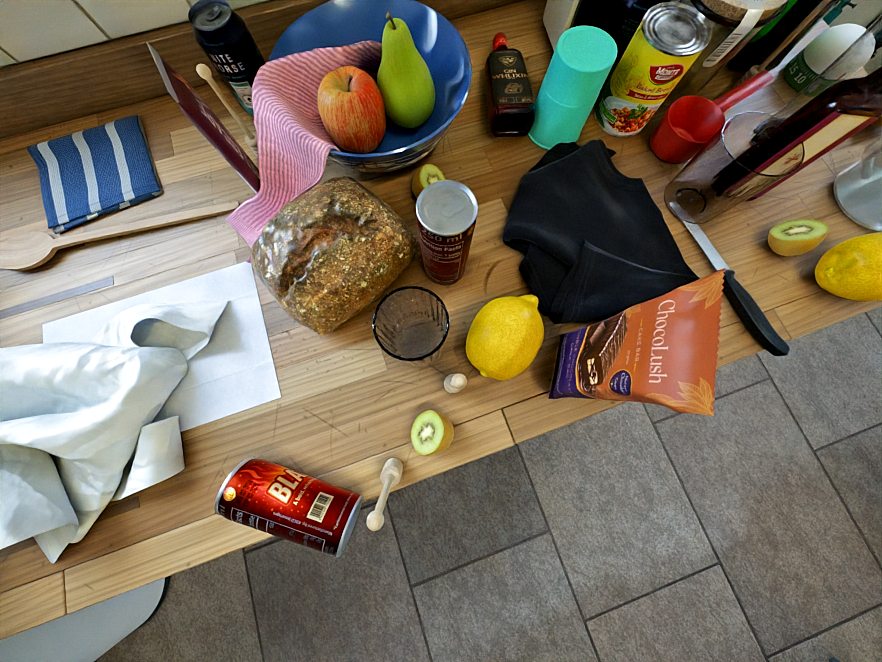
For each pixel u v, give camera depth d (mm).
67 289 358
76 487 291
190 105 237
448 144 403
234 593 1067
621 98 366
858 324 1282
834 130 284
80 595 290
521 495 1137
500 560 1089
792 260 366
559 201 363
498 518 1119
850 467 1158
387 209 317
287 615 1052
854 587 1071
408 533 1109
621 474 1153
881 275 301
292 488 271
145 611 999
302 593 1067
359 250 287
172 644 1034
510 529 1111
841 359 1249
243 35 329
